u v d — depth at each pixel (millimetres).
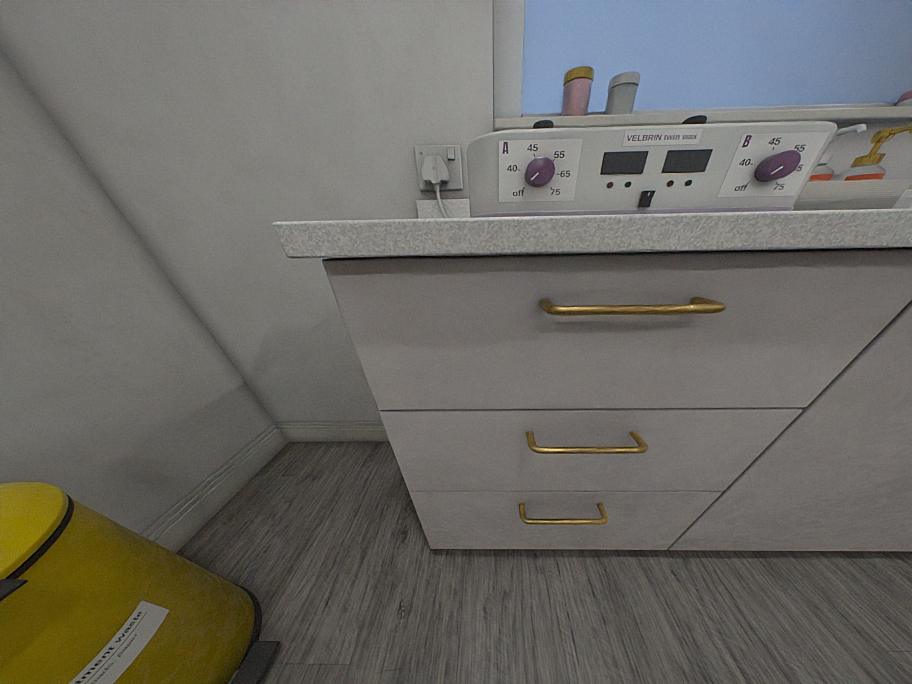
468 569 608
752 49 479
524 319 244
